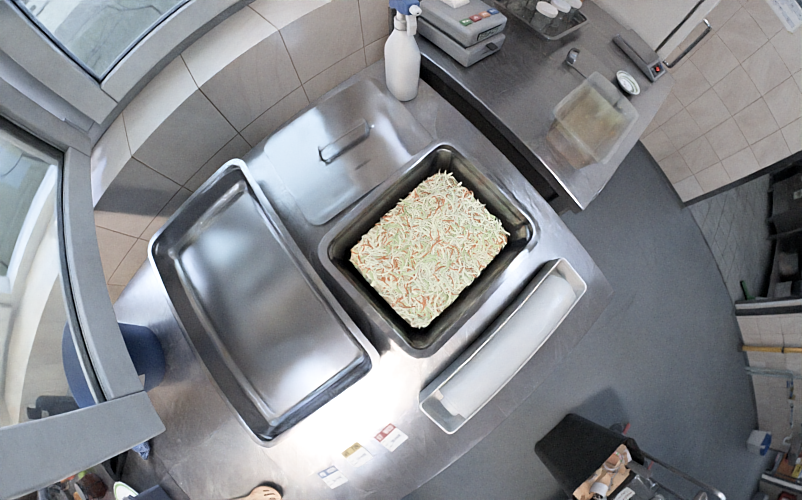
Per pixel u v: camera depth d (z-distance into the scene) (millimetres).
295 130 591
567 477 875
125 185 435
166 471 439
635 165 1575
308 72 633
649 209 1524
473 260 511
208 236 548
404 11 376
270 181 577
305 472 474
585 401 1311
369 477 479
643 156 1595
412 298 493
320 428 495
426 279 485
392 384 517
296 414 479
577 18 682
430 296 499
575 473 862
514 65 632
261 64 508
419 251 498
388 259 505
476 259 507
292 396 501
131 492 392
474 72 620
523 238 498
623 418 1289
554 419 1292
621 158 599
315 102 614
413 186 547
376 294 529
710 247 1508
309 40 543
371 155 585
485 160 600
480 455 1253
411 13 370
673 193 1552
